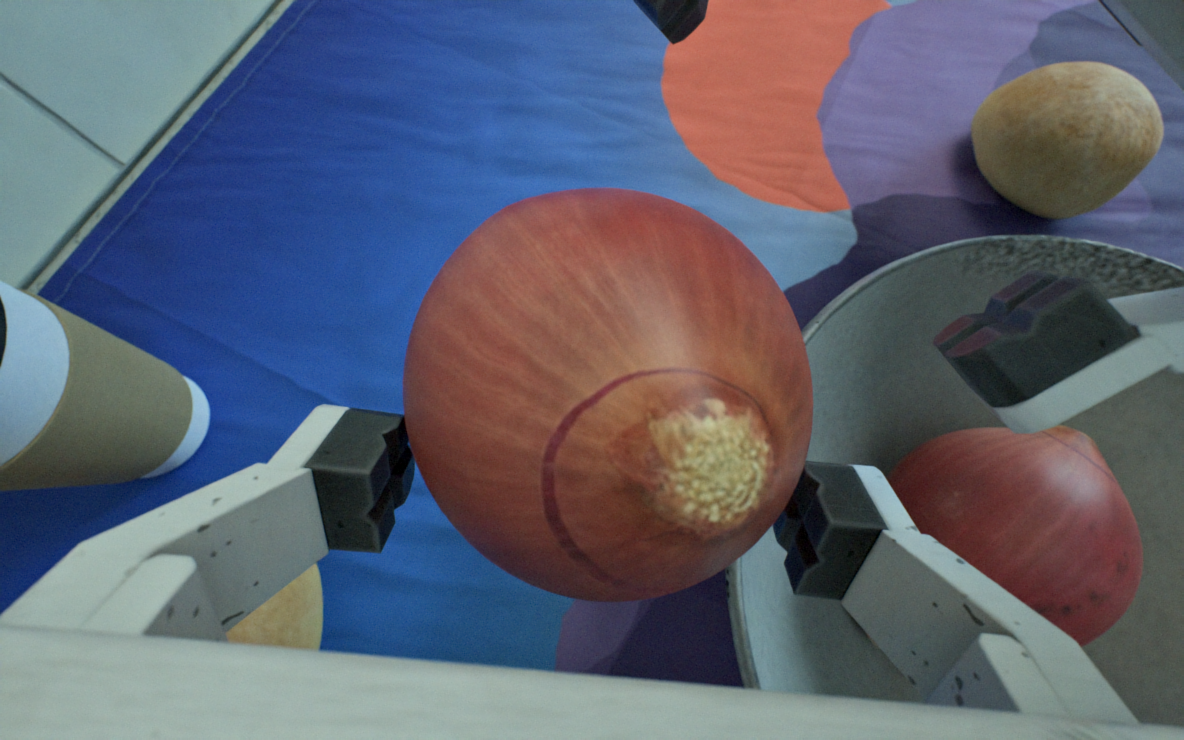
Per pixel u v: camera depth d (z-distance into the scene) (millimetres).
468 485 68
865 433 199
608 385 58
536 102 273
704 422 54
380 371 232
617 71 280
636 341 60
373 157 262
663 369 58
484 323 66
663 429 54
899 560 78
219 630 64
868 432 200
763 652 144
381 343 236
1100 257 178
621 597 74
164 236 247
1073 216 250
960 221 260
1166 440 193
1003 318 78
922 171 267
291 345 234
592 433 58
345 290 242
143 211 250
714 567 70
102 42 226
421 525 214
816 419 185
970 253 177
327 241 249
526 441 61
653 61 283
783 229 256
